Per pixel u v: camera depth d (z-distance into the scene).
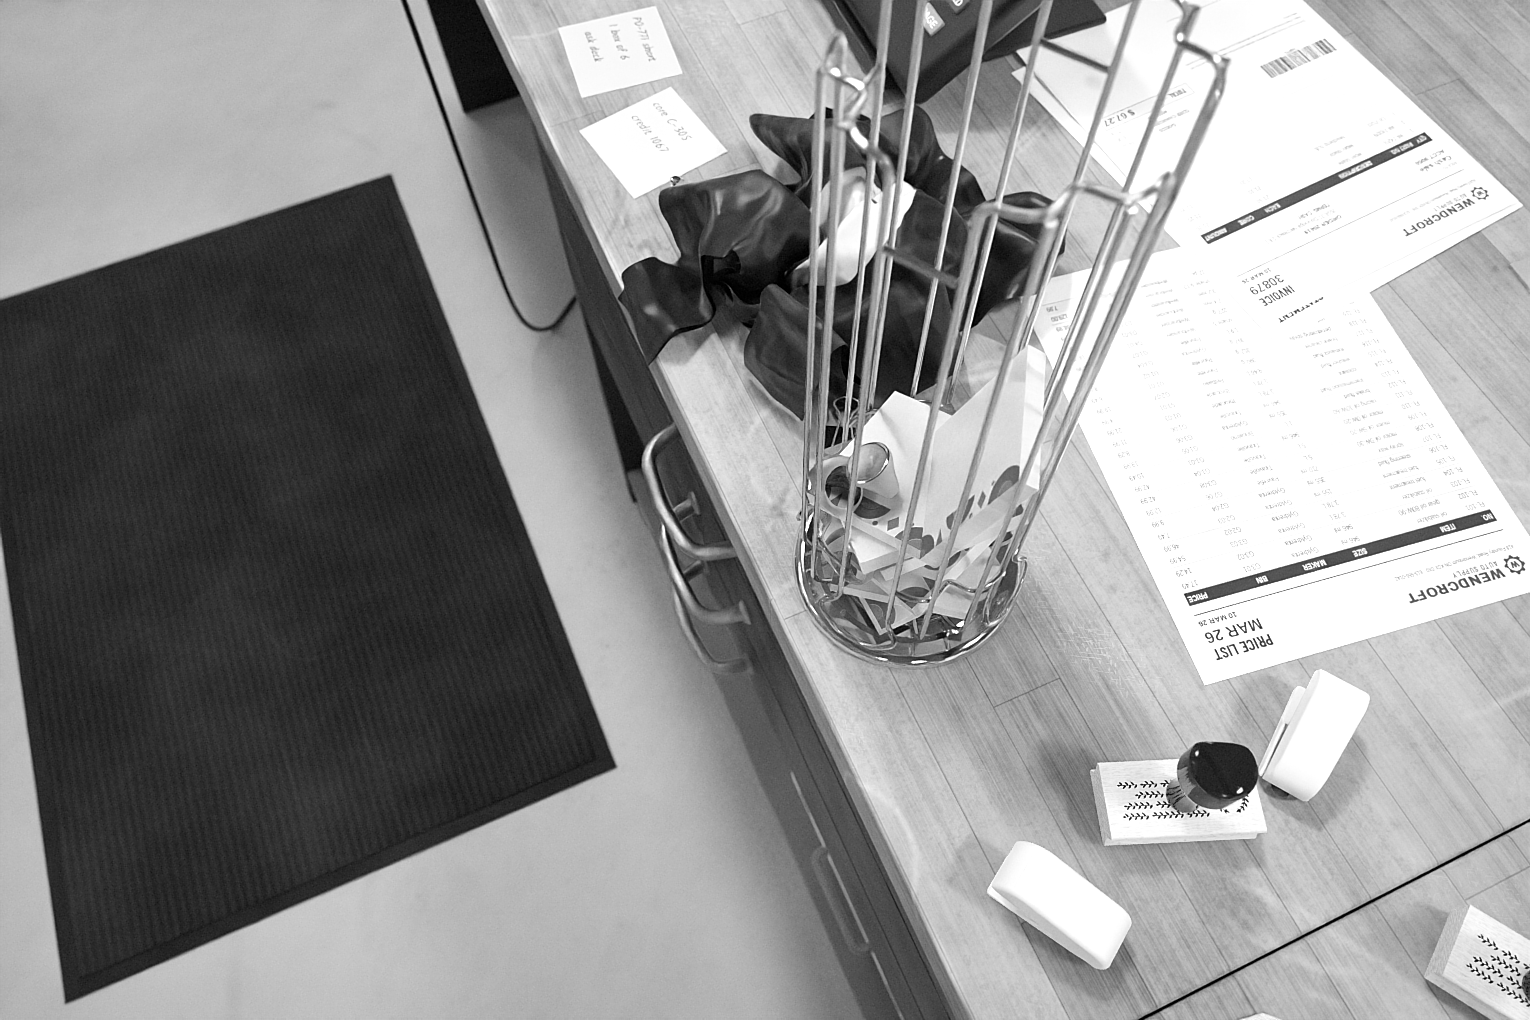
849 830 0.826
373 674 1.611
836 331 0.665
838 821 0.865
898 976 0.874
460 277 1.945
